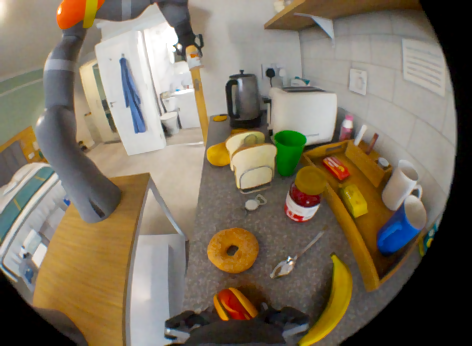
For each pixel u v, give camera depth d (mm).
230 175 389
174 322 51
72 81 329
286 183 318
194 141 2558
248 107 600
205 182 380
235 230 216
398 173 106
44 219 596
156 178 1777
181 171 1848
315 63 545
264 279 138
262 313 60
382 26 109
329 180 270
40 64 1429
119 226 378
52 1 413
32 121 1457
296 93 361
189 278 159
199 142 2495
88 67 2293
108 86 1886
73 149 331
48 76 238
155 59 2801
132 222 397
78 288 122
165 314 306
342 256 112
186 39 524
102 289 156
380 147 233
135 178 622
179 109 2944
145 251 691
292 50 653
